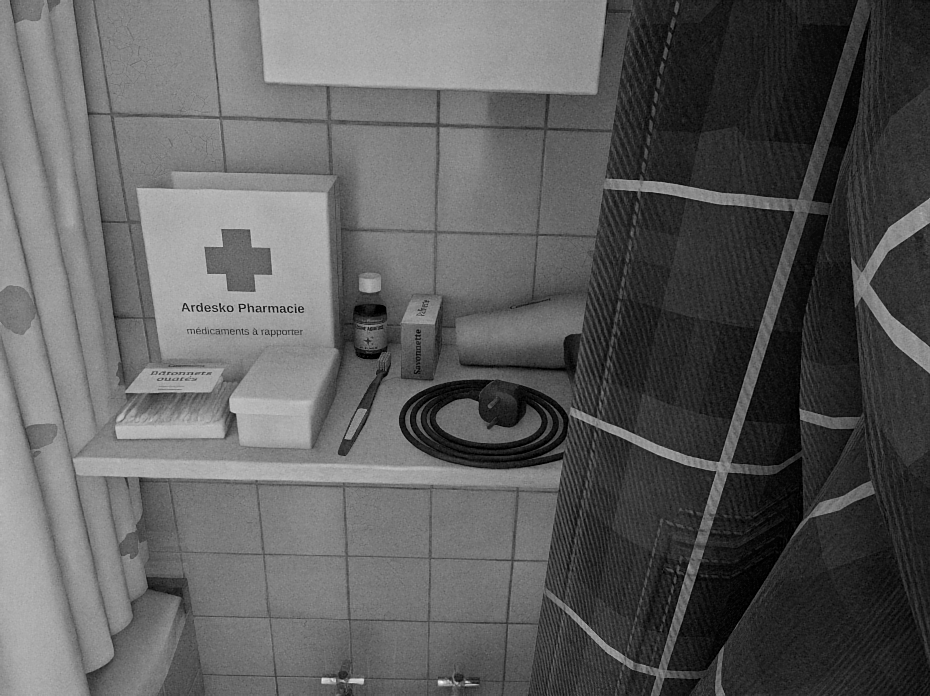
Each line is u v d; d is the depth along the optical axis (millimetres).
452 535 905
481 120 703
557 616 288
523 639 975
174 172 699
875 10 135
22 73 548
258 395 562
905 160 133
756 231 204
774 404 221
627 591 252
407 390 685
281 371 605
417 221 744
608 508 256
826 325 194
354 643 978
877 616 177
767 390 218
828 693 187
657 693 255
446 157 717
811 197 199
